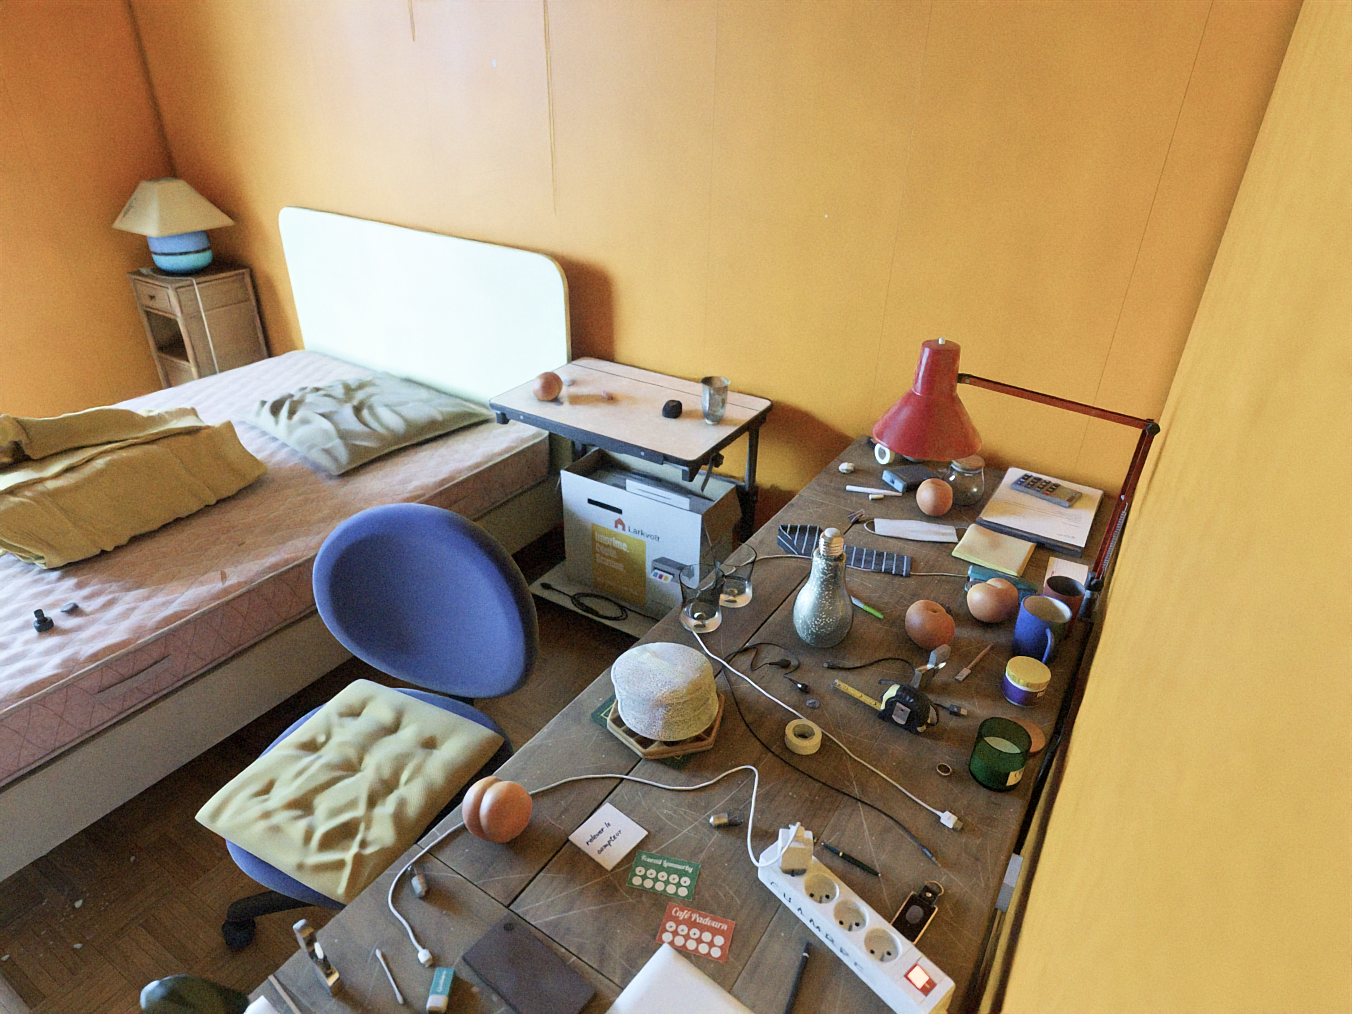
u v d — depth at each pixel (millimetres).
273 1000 900
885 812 1137
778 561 1683
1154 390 1834
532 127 2431
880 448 2077
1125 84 1635
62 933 1712
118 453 2056
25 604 1840
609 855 1064
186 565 1996
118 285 3439
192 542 2083
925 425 1353
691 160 2202
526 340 2657
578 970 936
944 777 1193
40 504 1907
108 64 3192
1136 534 1276
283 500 2282
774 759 1217
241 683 1981
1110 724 708
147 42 3234
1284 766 211
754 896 1021
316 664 2160
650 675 1219
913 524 1805
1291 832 191
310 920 1747
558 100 2346
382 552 1571
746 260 2238
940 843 1094
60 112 3104
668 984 922
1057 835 902
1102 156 1705
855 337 2161
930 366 1338
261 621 1986
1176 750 366
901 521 1827
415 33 2518
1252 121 1555
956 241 1928
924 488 1834
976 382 1357
